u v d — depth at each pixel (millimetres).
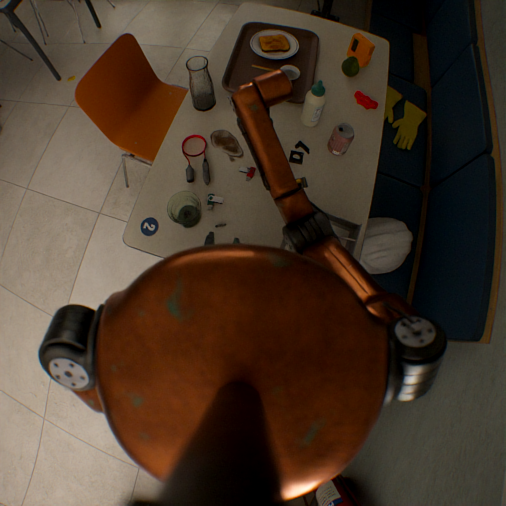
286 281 362
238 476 83
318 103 895
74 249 1666
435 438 742
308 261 388
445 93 1215
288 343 340
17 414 1421
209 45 2008
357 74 1086
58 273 1633
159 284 360
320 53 1106
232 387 290
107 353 336
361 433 316
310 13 2127
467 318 779
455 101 1112
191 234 935
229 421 156
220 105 1036
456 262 927
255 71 1070
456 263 926
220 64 1081
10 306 1576
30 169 1780
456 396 743
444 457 658
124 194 1742
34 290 1605
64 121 1861
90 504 1317
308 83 1053
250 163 988
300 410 319
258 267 368
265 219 948
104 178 1764
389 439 1010
